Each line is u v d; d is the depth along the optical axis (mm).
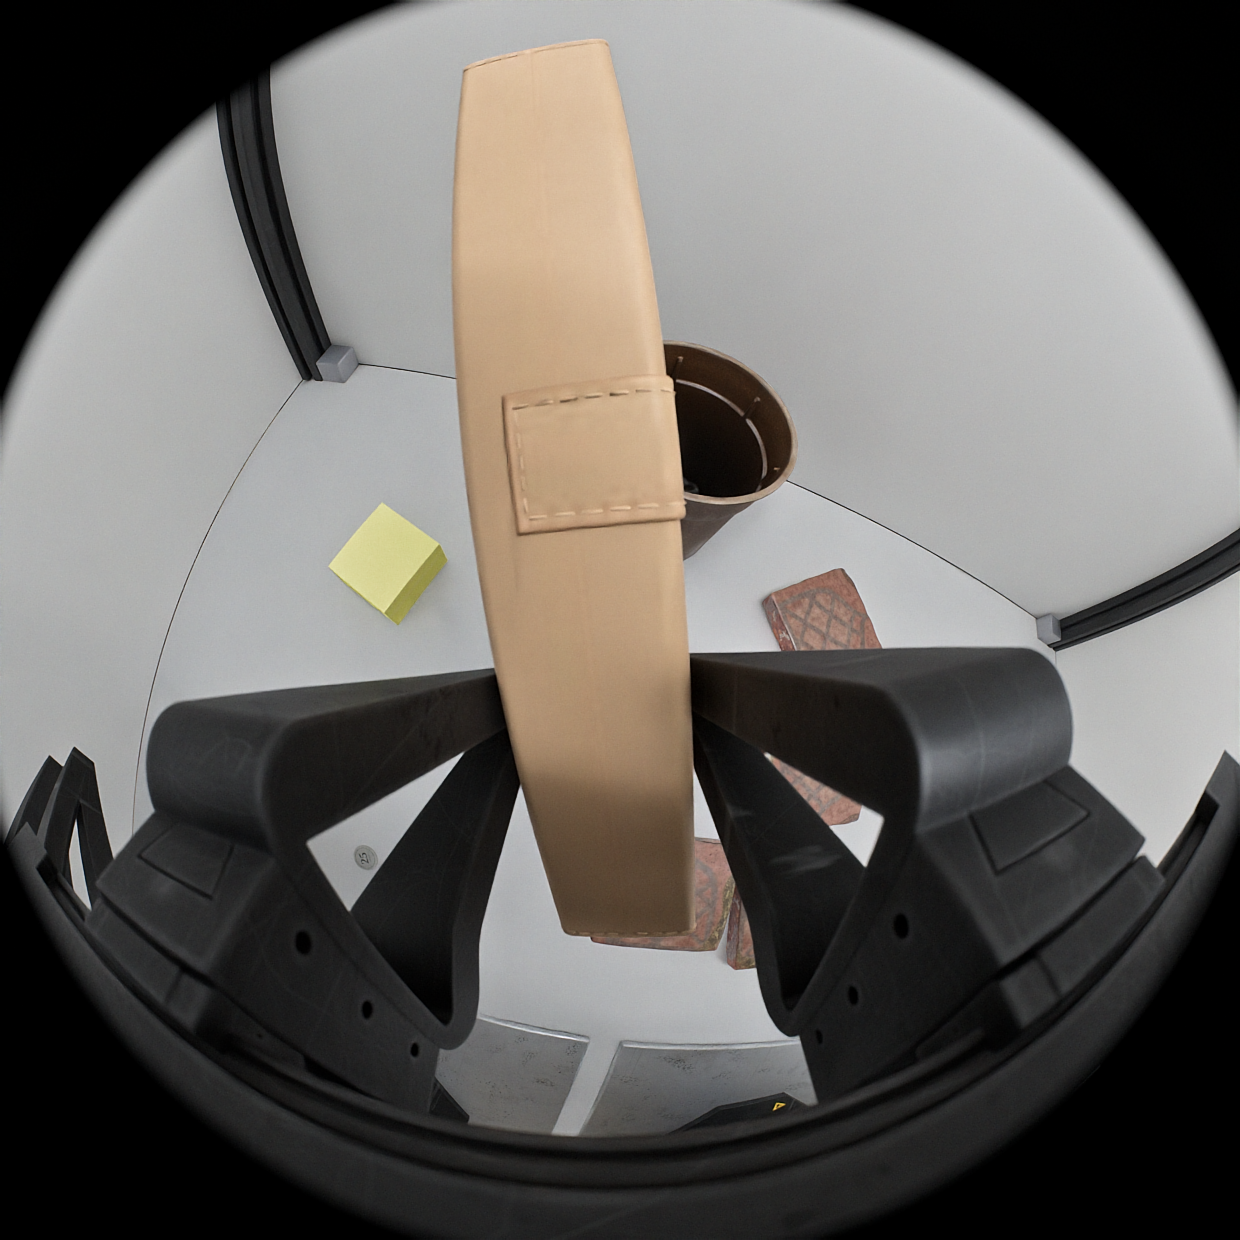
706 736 77
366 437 434
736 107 136
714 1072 293
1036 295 161
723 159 183
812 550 481
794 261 249
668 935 81
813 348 323
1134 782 284
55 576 141
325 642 371
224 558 369
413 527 375
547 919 338
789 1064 301
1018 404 264
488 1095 252
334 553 394
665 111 152
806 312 291
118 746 247
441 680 61
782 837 57
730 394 362
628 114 158
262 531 385
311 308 351
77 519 160
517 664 66
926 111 77
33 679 113
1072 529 348
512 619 64
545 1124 246
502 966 317
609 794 71
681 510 59
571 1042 291
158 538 288
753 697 51
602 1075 289
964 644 491
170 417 248
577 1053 288
